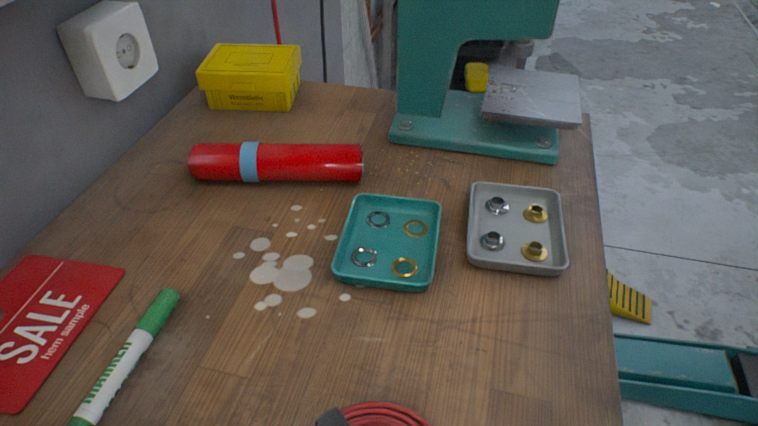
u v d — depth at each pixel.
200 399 0.396
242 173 0.571
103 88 0.555
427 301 0.466
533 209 0.548
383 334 0.440
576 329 0.442
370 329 0.444
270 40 1.005
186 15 0.730
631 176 2.141
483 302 0.465
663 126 2.427
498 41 2.675
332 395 0.398
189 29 0.742
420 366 0.416
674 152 2.268
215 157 0.568
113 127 0.623
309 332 0.442
